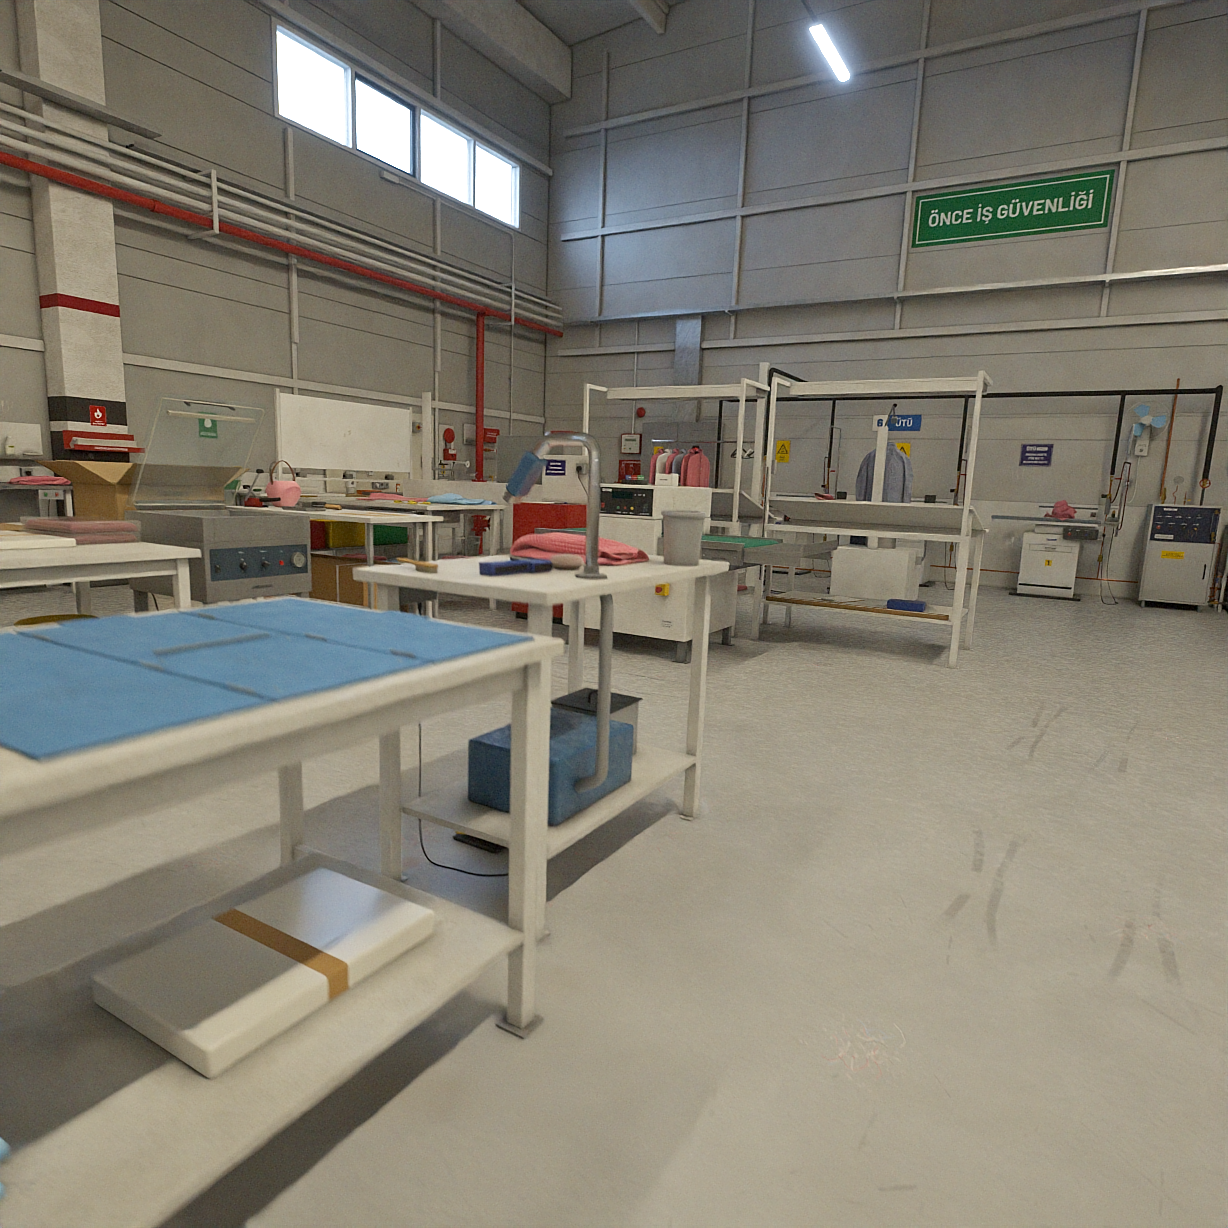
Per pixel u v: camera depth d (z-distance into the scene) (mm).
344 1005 1320
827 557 5105
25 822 782
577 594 1796
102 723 894
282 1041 1232
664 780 2412
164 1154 1021
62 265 6558
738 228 10862
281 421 6519
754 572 8398
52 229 6470
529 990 1597
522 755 1498
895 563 7525
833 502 5384
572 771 2059
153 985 1275
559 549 2363
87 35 6517
